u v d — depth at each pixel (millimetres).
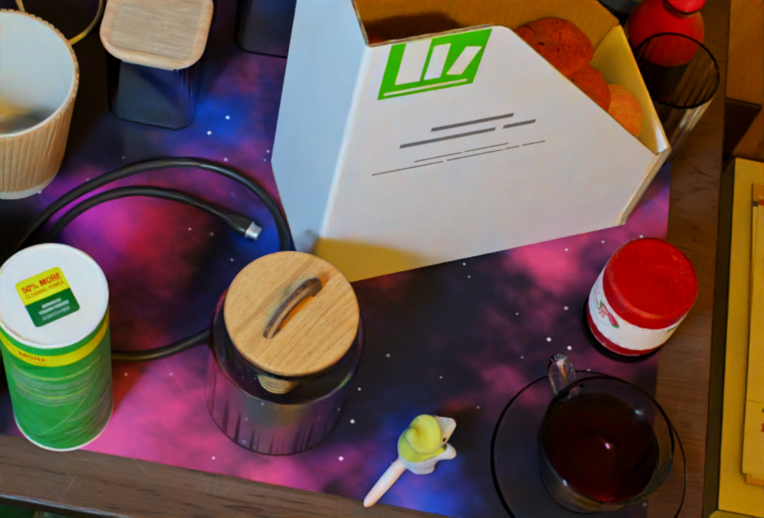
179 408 1078
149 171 1155
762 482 1376
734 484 1375
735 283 1464
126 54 1084
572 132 1014
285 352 964
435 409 1104
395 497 1072
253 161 1170
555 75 934
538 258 1168
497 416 1108
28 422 1021
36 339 899
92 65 1187
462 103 933
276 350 964
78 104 1171
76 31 1198
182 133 1172
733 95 1604
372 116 915
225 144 1173
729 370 1424
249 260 1134
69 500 1042
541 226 1145
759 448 1388
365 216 1039
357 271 1121
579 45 1047
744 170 1521
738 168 1521
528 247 1171
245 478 1063
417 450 1045
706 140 1239
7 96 1139
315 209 1047
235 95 1193
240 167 1167
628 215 1181
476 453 1094
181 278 1121
